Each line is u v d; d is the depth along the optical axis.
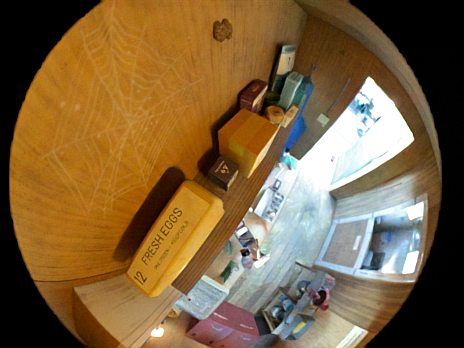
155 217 0.386
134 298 0.251
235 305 1.567
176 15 0.077
